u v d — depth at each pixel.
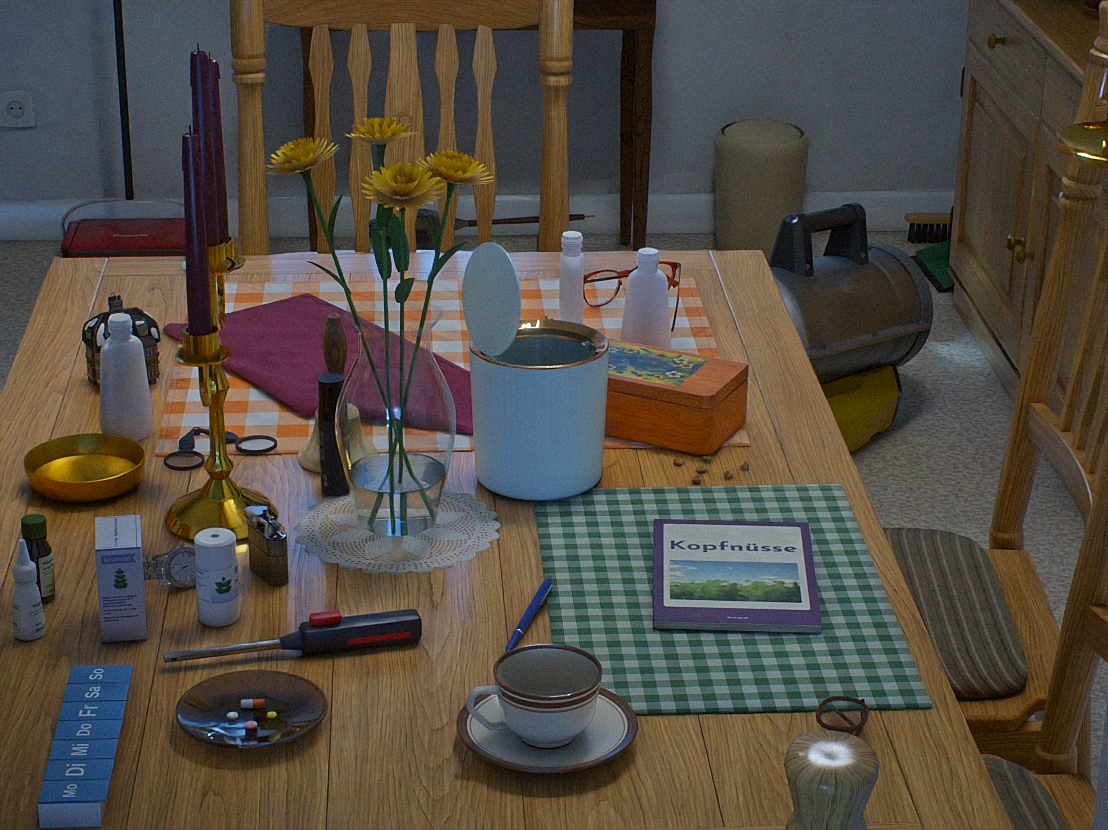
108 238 5.189
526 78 5.305
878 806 1.864
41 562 2.140
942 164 5.447
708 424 2.456
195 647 2.087
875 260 4.322
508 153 5.370
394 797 1.868
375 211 5.388
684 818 1.845
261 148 3.302
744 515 2.336
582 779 1.895
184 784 1.883
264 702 1.975
